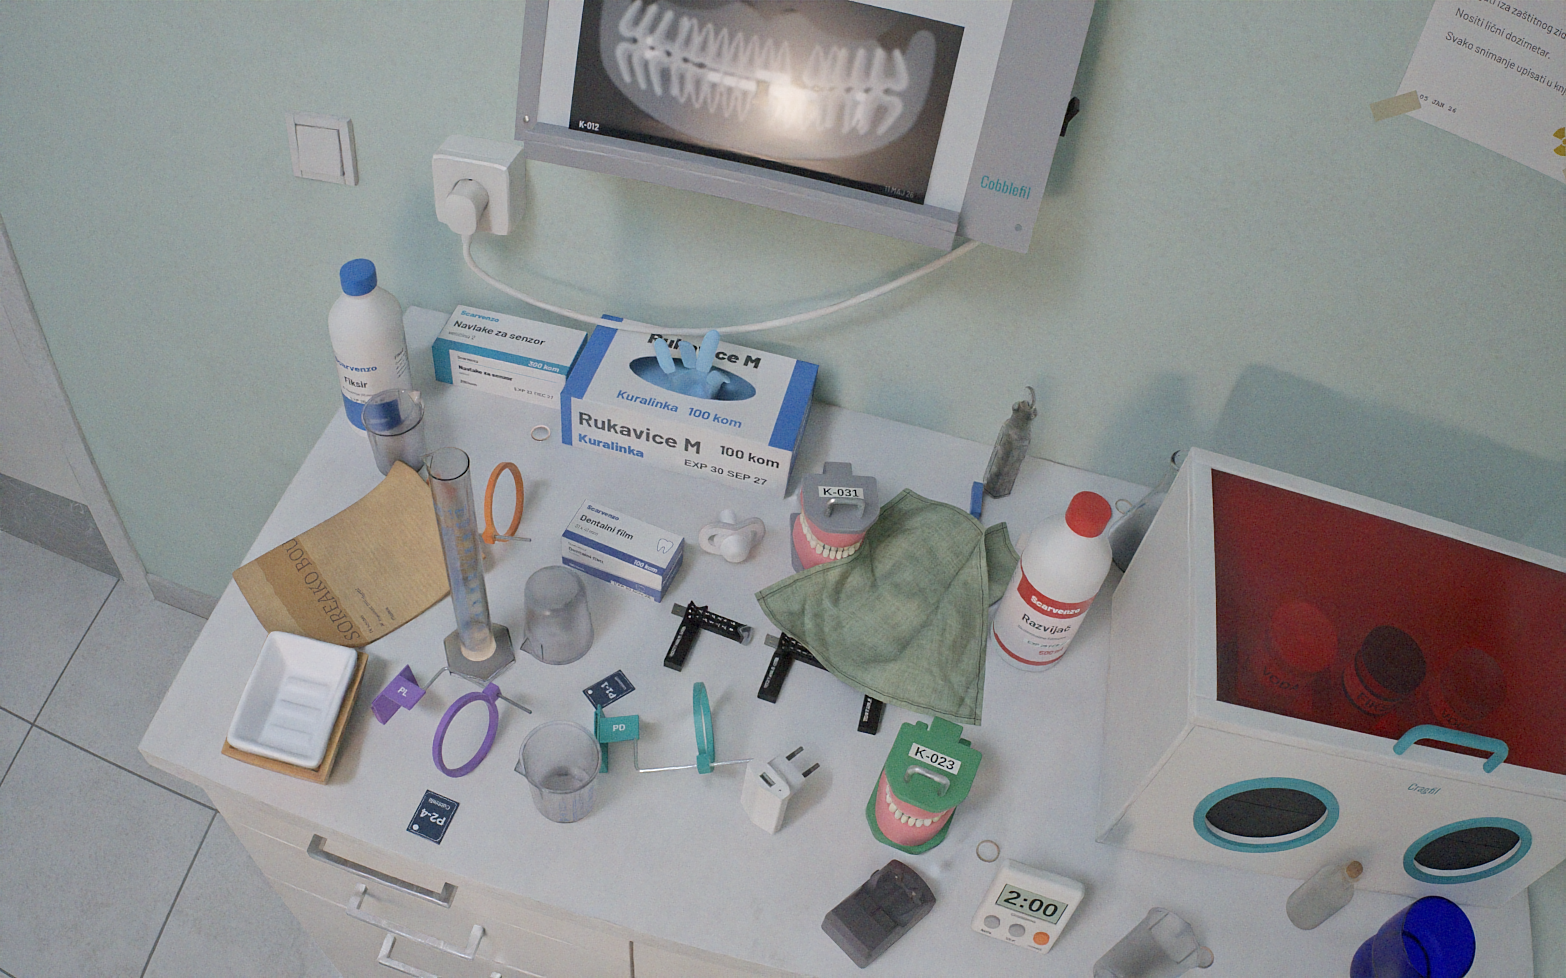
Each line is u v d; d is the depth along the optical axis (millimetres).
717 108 873
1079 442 1178
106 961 1474
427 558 997
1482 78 774
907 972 823
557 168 1065
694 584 1040
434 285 1211
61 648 1828
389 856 839
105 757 1709
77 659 1821
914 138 859
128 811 1655
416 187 1114
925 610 1034
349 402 1066
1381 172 868
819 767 934
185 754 846
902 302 1099
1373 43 786
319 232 1185
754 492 1121
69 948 1470
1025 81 817
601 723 899
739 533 1040
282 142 1099
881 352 1150
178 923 1550
